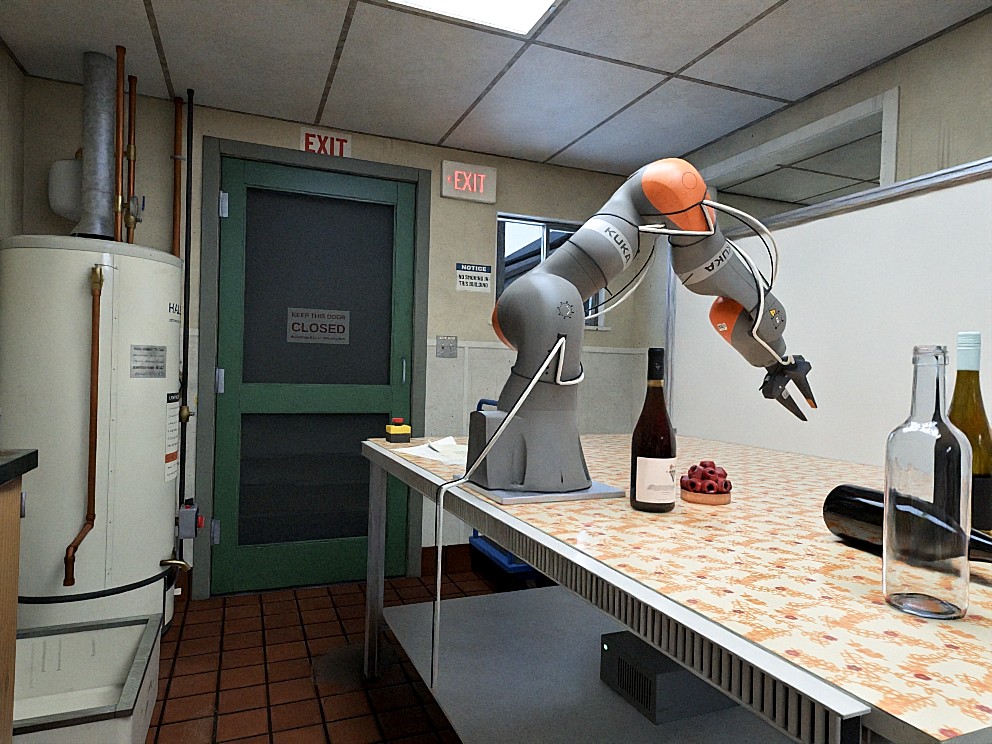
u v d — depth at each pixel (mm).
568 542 925
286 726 1894
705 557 869
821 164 3410
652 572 797
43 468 2153
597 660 1855
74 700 1931
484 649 1906
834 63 2325
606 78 2472
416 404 3238
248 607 2802
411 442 2112
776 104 2680
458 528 3347
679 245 1441
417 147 3234
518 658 1853
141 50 2367
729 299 1542
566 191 3556
